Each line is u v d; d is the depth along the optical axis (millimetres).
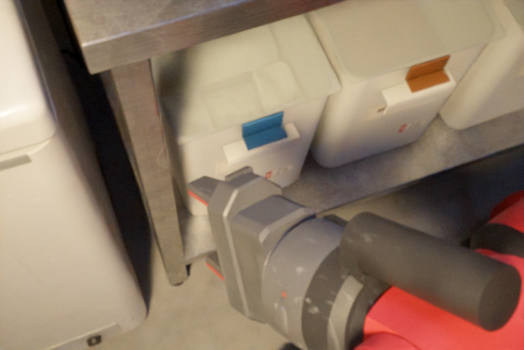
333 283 394
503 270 324
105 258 829
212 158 956
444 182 1411
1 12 509
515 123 1291
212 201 494
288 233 443
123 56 529
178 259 1128
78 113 1054
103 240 785
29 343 1032
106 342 1244
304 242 430
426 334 344
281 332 441
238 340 1258
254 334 1264
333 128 1081
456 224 1375
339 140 1114
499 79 1101
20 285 793
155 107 651
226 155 927
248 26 556
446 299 333
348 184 1222
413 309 363
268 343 1259
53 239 706
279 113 888
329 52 963
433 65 942
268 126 906
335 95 999
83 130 1019
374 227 378
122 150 1399
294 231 443
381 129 1132
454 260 335
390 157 1249
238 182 490
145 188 815
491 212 1303
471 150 1263
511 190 1412
